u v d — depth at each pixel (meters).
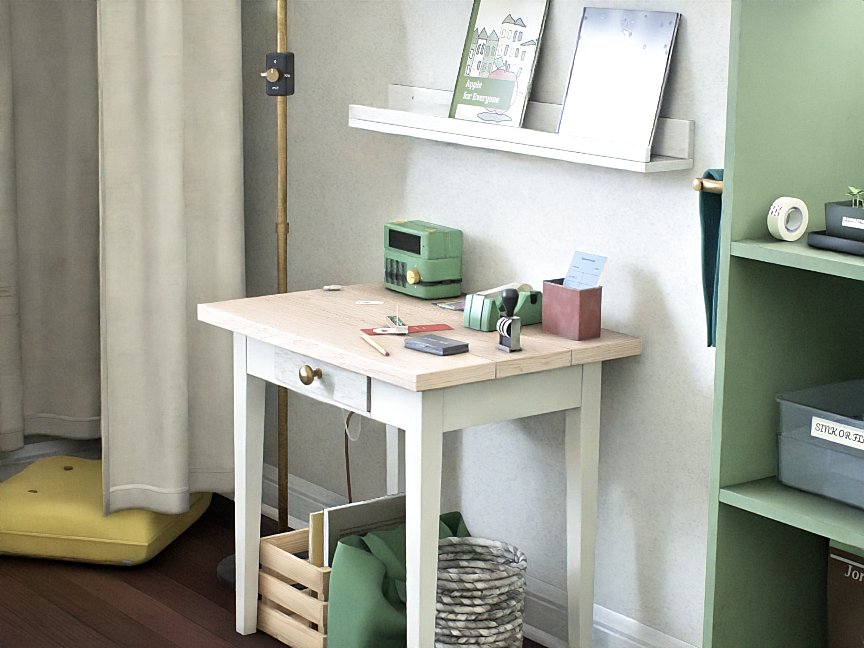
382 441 3.729
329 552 3.246
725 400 2.461
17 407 4.060
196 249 3.696
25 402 4.161
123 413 3.636
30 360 4.152
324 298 3.355
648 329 3.081
